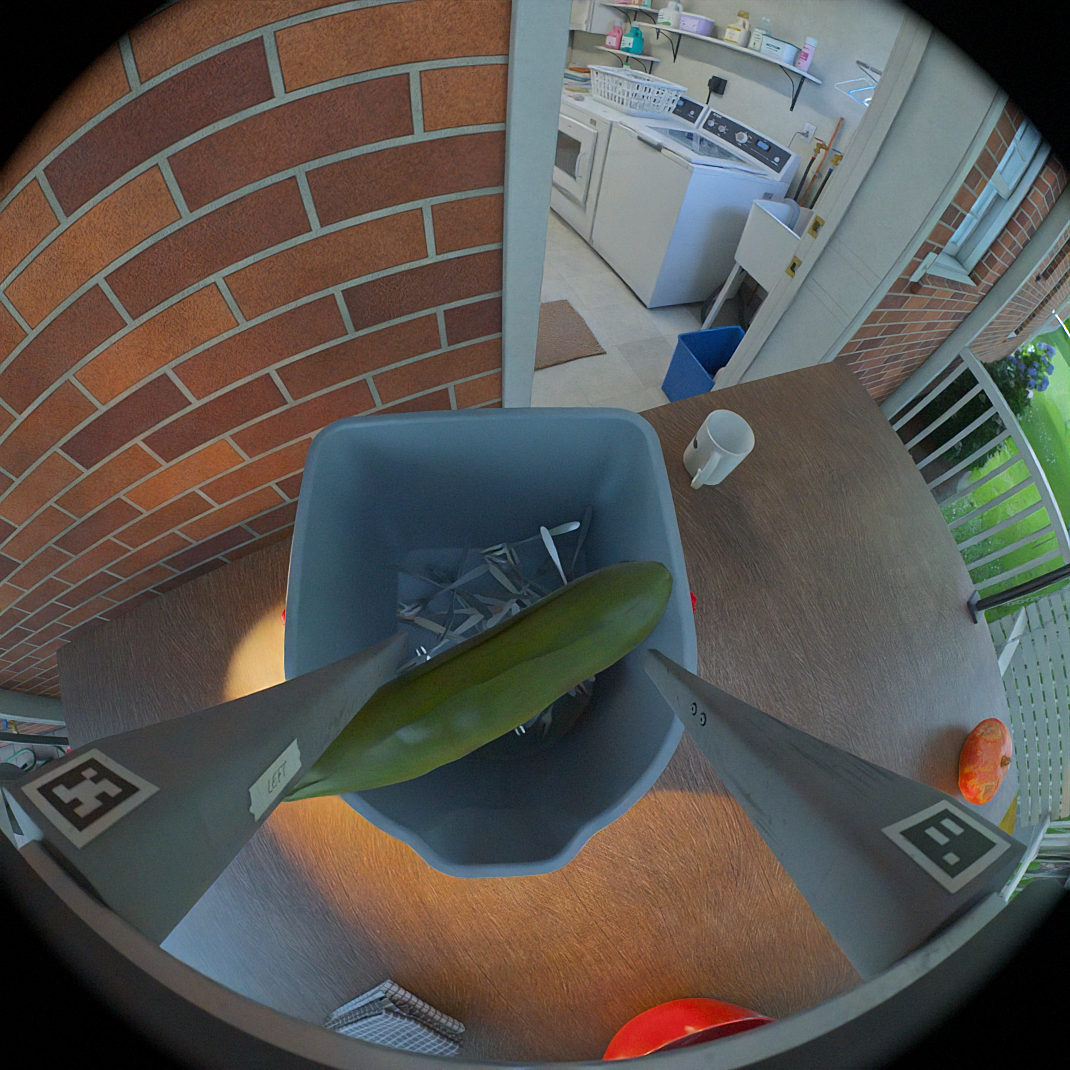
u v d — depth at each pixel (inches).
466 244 14.06
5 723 22.19
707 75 53.18
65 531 14.07
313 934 13.55
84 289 6.70
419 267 14.21
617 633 5.32
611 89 63.97
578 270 86.00
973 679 20.64
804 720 19.78
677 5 37.50
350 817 16.77
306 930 13.59
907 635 21.91
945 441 68.39
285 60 4.72
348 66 5.85
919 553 24.43
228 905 13.22
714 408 27.25
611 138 60.47
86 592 19.20
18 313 4.92
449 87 7.75
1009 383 51.09
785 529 24.17
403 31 5.34
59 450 10.54
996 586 64.18
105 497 14.65
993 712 19.43
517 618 5.42
